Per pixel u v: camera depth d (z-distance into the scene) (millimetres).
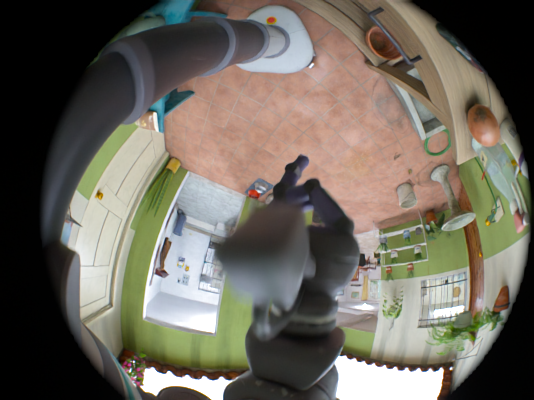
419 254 1611
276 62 445
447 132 587
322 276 59
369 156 1161
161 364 658
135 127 554
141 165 945
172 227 3178
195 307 2828
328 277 59
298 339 50
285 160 1417
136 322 754
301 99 821
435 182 1142
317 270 60
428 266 1545
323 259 62
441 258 1383
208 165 1605
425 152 886
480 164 346
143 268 1076
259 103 880
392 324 1603
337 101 782
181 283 3310
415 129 689
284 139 1179
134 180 910
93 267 377
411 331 1250
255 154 1387
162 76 63
